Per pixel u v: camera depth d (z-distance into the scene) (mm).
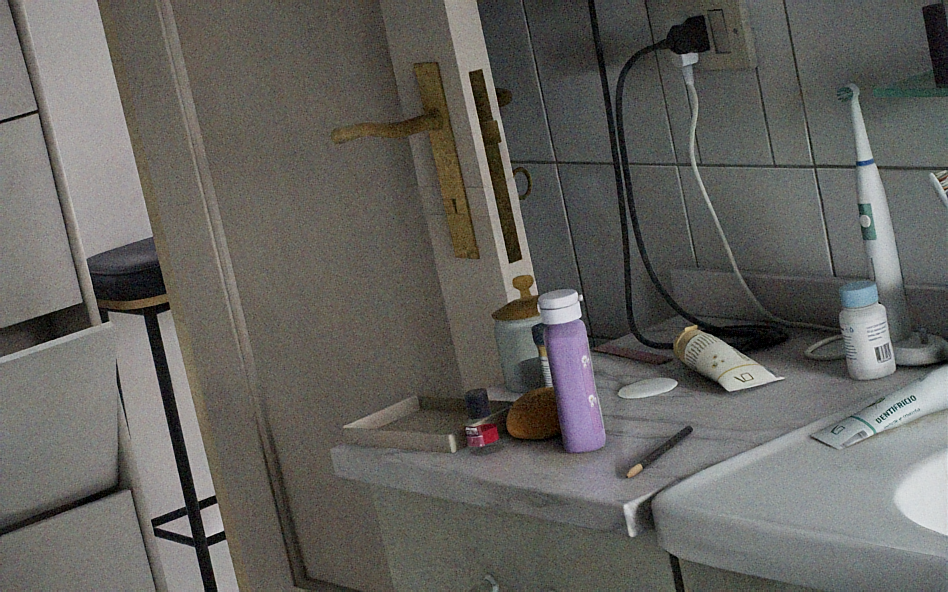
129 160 4394
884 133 2322
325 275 2889
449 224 2628
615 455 2166
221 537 4240
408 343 2791
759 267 2523
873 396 2165
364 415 2911
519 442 2270
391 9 2604
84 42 4333
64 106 4317
